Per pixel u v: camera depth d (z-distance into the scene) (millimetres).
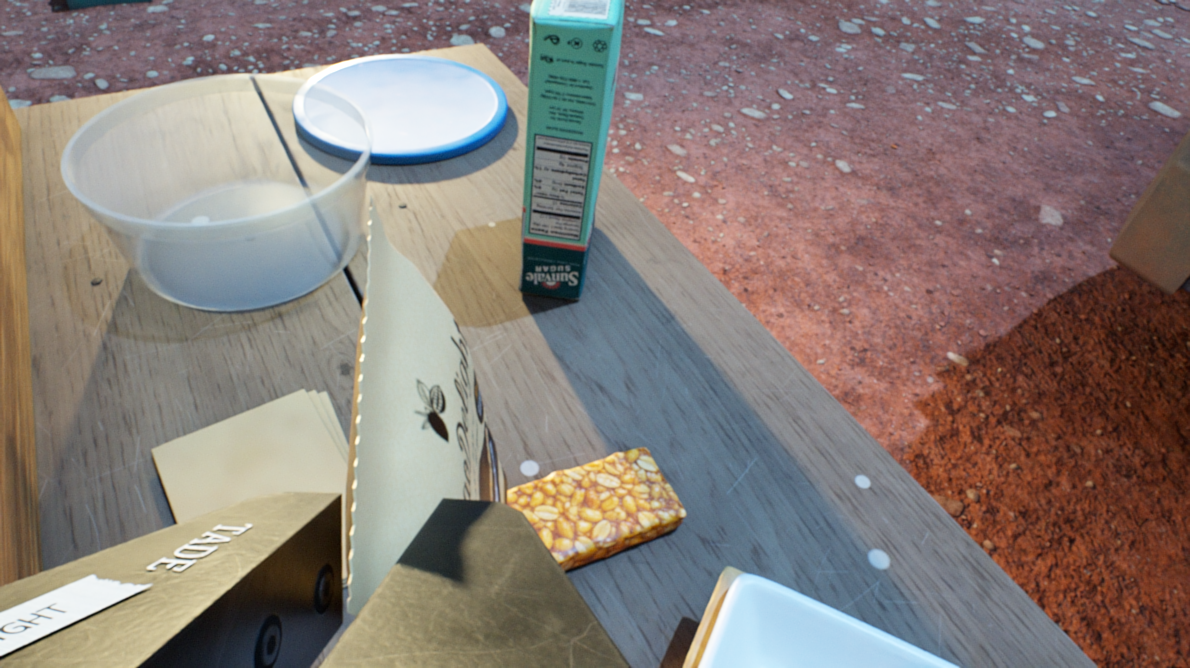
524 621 88
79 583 92
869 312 1647
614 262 488
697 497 362
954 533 361
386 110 586
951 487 1319
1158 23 3328
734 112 2279
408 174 538
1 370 330
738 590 277
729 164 2051
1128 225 1248
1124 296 1785
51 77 2041
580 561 324
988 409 1468
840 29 2863
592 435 384
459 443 150
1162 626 1157
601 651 82
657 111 2229
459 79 635
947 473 1342
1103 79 2787
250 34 2354
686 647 308
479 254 480
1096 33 3154
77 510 324
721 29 2752
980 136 2329
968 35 2972
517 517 124
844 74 2567
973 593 338
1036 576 1205
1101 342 1652
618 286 471
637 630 311
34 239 450
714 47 2624
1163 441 1449
